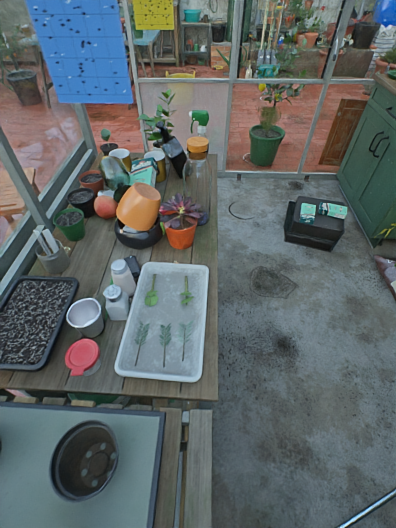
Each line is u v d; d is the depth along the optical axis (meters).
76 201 0.915
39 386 0.585
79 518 0.382
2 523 0.380
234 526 1.012
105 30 0.306
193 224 0.811
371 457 1.146
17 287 0.698
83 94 0.355
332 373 1.378
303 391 1.322
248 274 1.810
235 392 1.323
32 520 0.381
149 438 0.445
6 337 0.604
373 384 1.340
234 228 2.116
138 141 3.124
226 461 1.143
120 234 0.809
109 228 0.922
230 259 1.901
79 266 0.811
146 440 0.443
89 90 0.351
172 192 1.058
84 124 1.223
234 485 1.091
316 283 1.755
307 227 1.862
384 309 1.621
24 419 0.465
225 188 2.479
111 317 0.676
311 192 2.423
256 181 2.550
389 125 1.723
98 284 0.765
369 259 1.886
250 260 1.893
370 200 1.907
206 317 0.692
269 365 1.408
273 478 1.104
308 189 2.454
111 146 1.181
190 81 2.030
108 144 1.170
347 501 1.055
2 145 0.730
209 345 0.642
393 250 1.941
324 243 1.898
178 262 0.817
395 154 1.669
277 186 2.491
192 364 0.609
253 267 1.850
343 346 1.471
